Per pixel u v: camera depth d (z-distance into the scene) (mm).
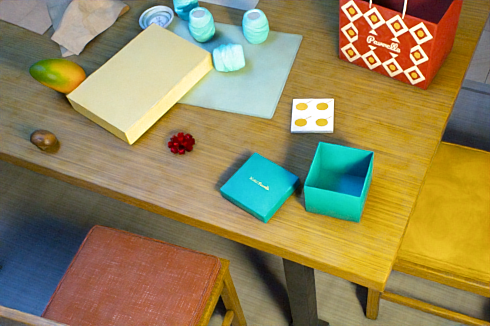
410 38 1409
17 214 2343
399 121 1466
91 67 1646
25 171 2450
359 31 1477
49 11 1758
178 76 1532
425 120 1461
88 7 1730
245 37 1656
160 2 1762
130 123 1464
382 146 1432
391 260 1275
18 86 1628
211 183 1416
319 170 1395
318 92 1536
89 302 1582
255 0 1734
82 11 1710
